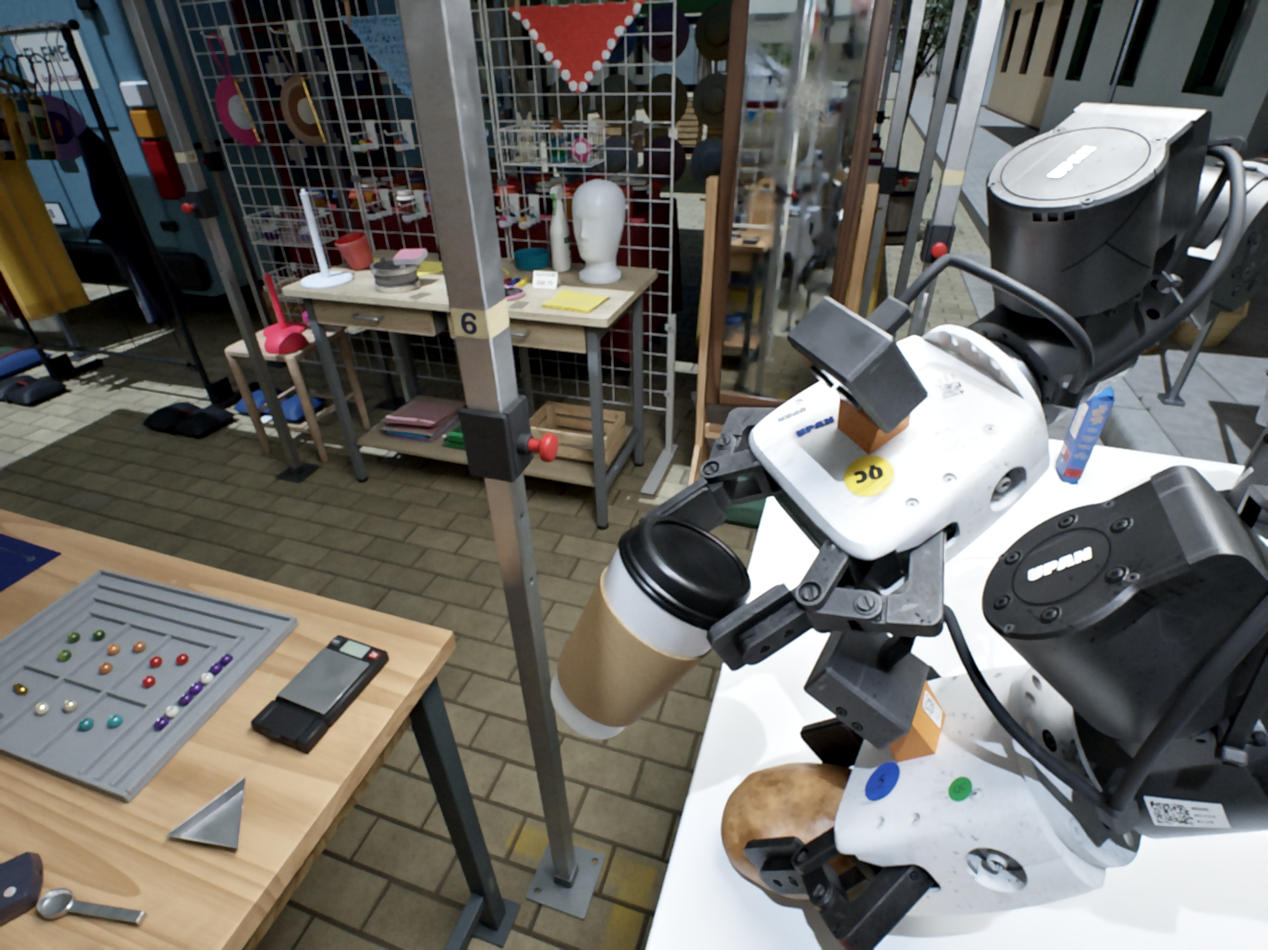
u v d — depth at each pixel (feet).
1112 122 0.785
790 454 0.961
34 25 6.878
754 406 6.519
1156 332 0.762
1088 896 1.182
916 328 4.731
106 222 7.926
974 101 3.886
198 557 6.670
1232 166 0.750
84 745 2.060
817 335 0.804
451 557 6.625
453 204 1.716
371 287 6.411
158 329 12.648
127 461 8.365
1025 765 0.746
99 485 7.864
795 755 1.446
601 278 6.324
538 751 3.151
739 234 5.789
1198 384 8.970
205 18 10.484
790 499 1.098
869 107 5.002
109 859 1.776
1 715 2.151
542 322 5.825
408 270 6.223
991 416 0.845
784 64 5.059
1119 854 0.744
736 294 6.055
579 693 0.959
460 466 8.114
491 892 3.525
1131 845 0.771
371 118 11.955
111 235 8.234
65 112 7.539
